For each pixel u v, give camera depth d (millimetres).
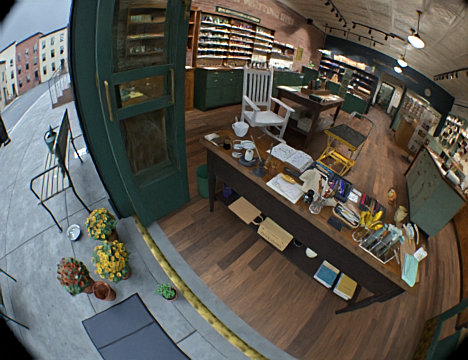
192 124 2943
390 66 4800
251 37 3640
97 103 761
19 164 1346
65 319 441
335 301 995
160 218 1443
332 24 4533
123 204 1273
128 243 1180
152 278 1014
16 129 2194
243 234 1456
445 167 1282
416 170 2147
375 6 1718
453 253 1095
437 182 1257
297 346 724
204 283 1073
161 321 779
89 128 792
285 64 5311
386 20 2029
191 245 1301
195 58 2959
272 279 1157
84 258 932
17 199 927
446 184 1104
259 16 3417
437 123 3965
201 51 3000
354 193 896
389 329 655
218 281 1102
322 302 999
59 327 342
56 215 1101
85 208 1202
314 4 3169
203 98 3269
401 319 689
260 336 796
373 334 674
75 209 1250
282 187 856
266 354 683
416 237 639
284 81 4829
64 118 1224
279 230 1175
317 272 1023
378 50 4831
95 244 1069
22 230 729
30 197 1073
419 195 1675
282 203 887
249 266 1229
